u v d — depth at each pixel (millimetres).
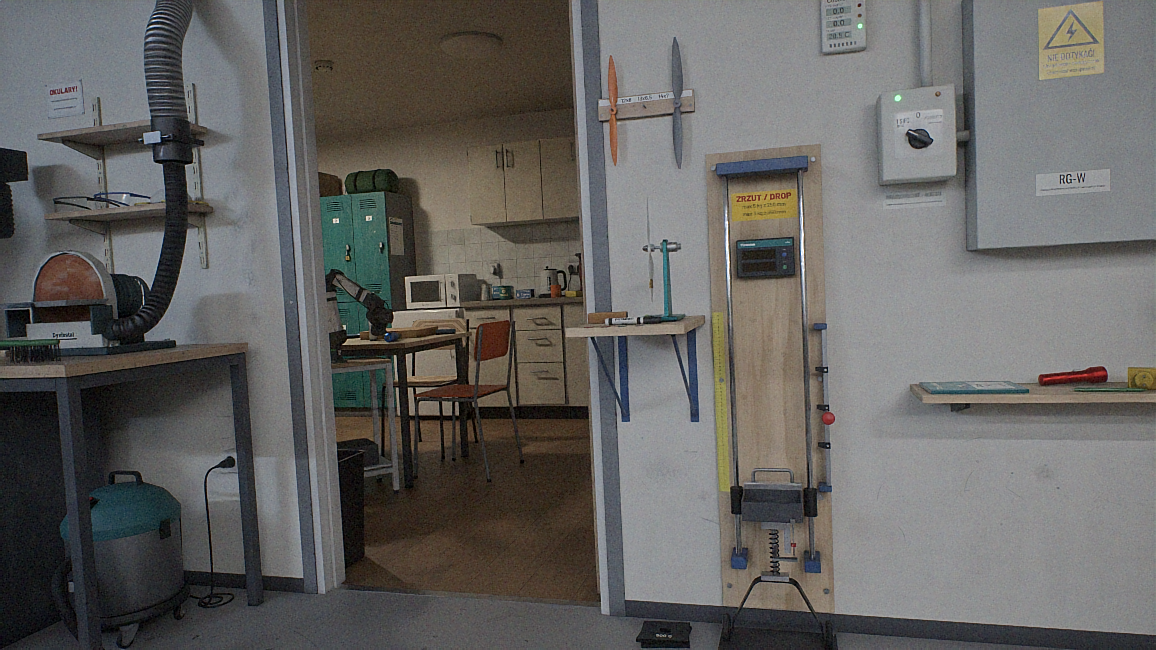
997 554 1946
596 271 2175
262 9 2418
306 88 2473
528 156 5755
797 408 2038
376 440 3952
